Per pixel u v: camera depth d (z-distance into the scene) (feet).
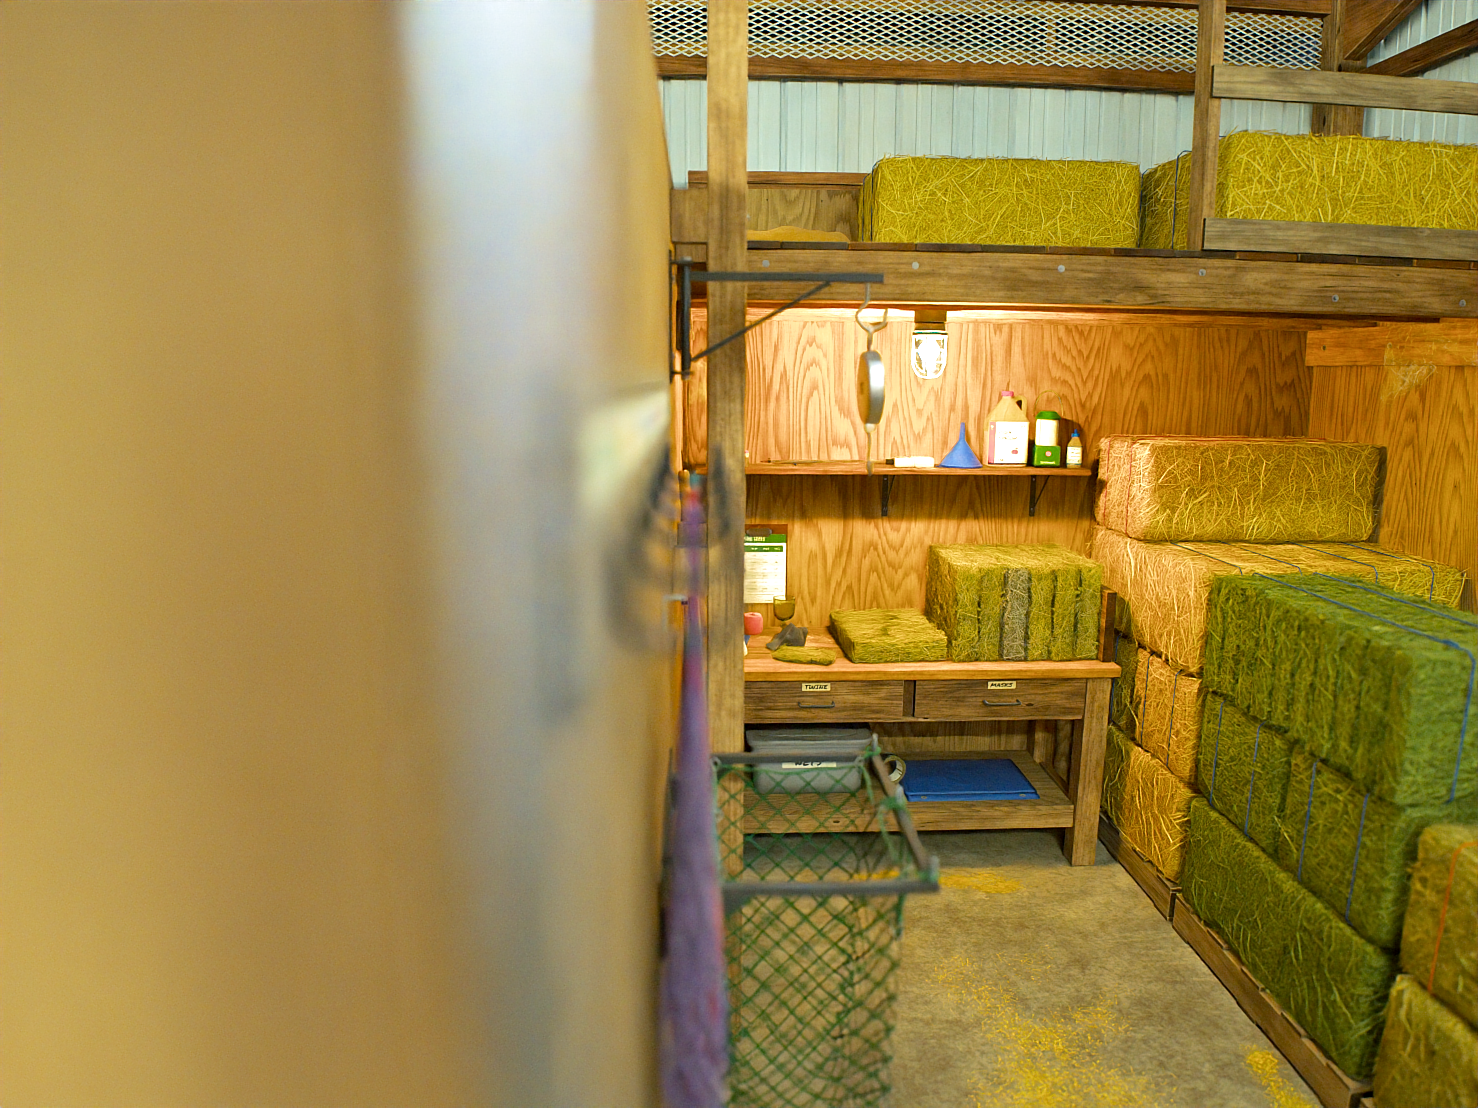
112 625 0.252
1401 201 8.932
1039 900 10.730
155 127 0.269
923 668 10.915
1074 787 11.420
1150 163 12.400
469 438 0.406
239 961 0.320
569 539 0.437
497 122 0.382
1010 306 9.891
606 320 2.294
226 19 0.308
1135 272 8.802
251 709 0.334
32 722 0.227
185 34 0.283
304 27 0.372
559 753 0.442
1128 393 12.352
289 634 0.367
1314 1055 7.591
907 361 12.190
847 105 12.157
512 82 0.381
